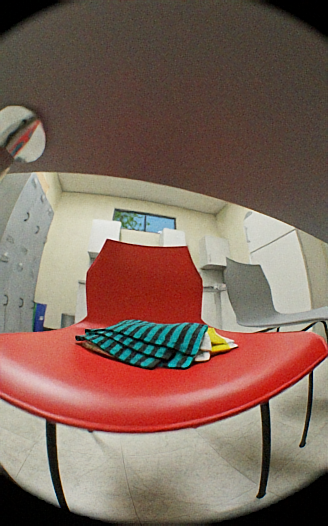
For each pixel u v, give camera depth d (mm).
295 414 297
